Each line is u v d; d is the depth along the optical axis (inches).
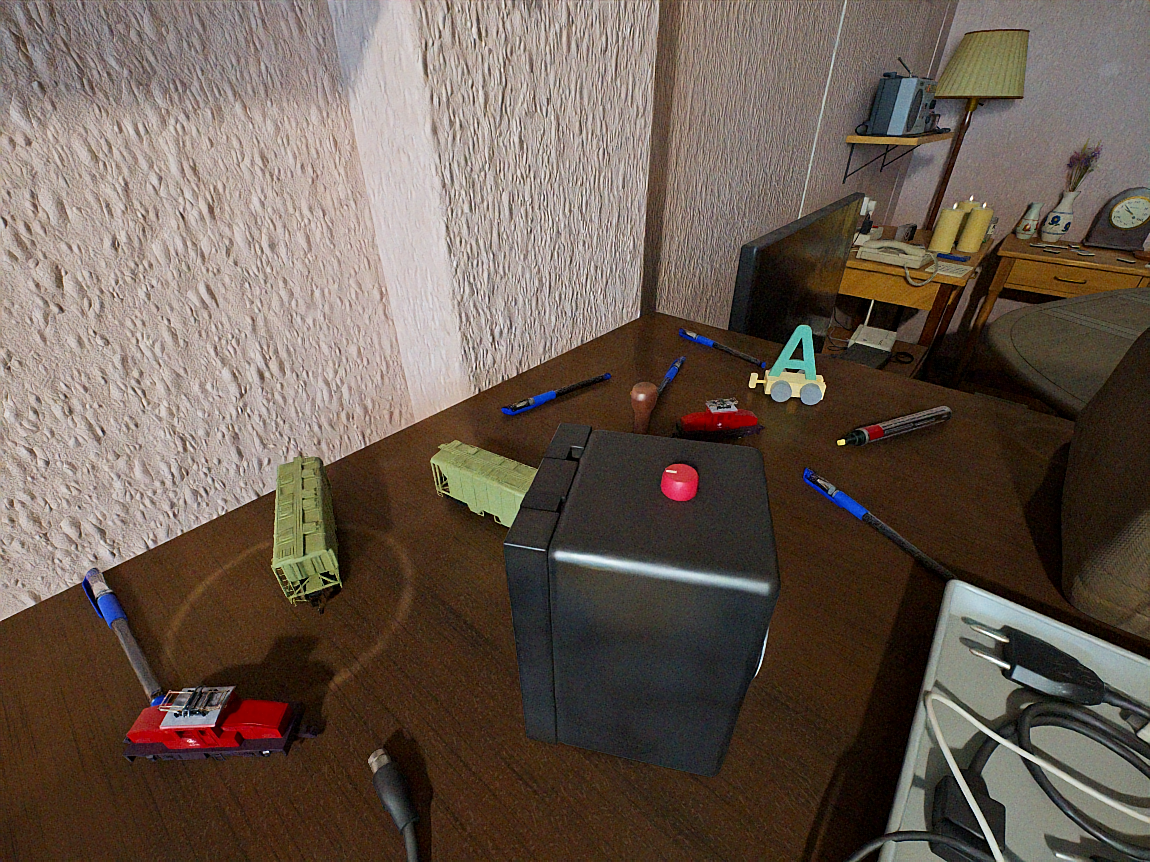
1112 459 13.11
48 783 9.72
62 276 15.10
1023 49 74.51
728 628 7.19
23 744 10.33
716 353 26.92
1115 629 12.58
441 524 15.94
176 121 15.83
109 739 10.44
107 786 9.70
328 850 8.88
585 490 8.23
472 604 13.37
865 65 60.15
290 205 19.16
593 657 8.28
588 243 26.03
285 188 18.83
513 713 10.95
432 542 15.28
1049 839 8.50
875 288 69.55
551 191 22.82
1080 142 80.72
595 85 22.55
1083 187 82.63
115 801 9.48
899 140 60.41
